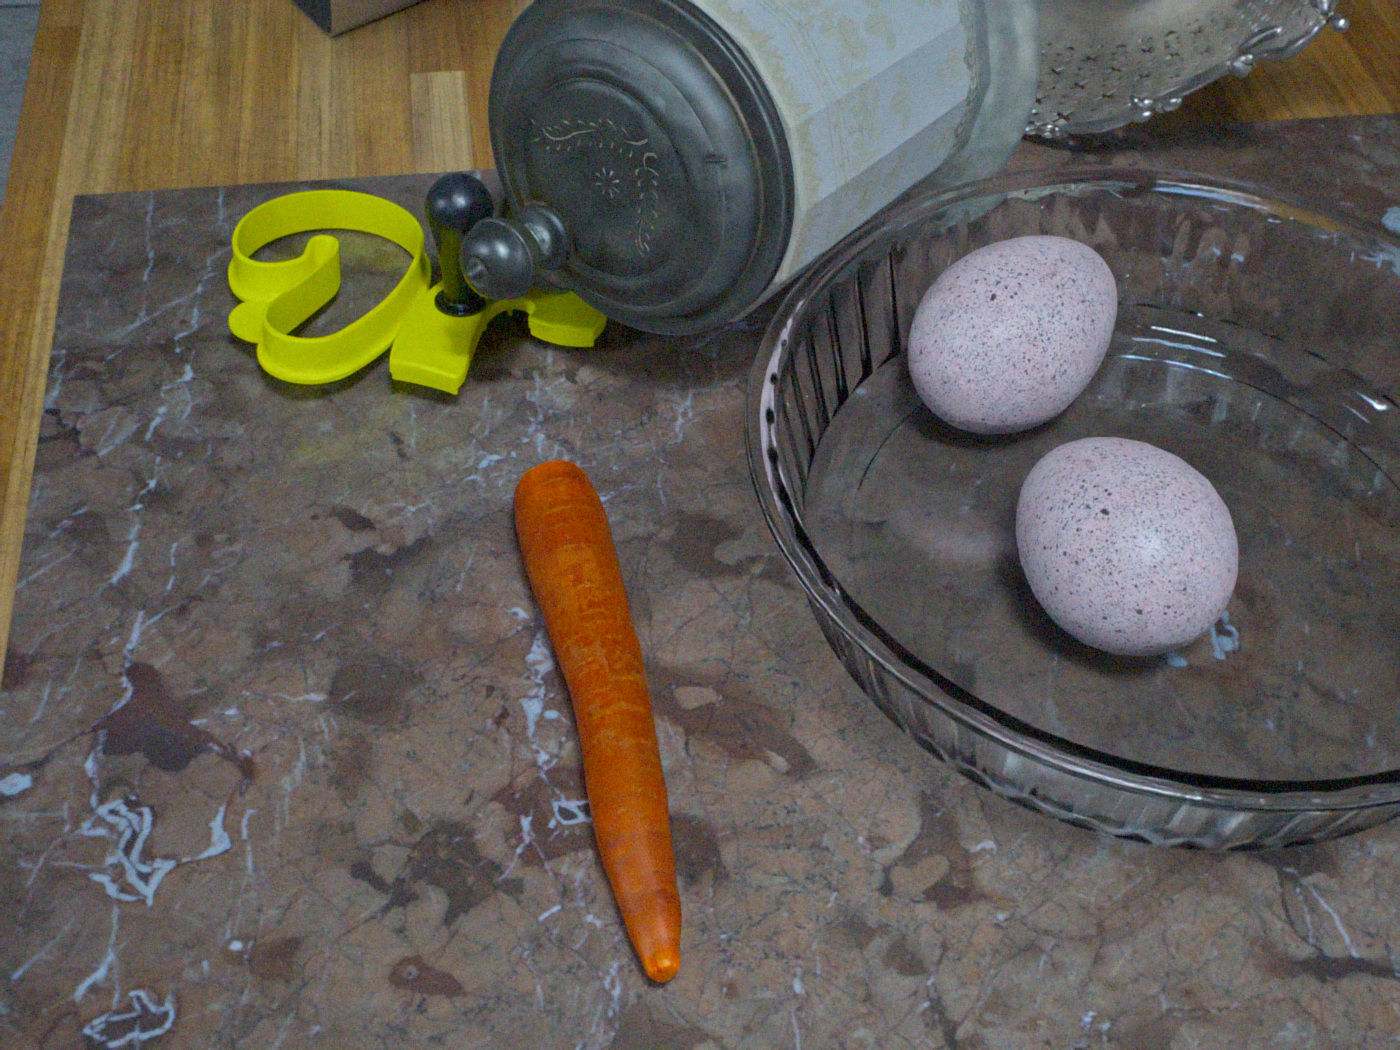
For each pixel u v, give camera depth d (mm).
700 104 490
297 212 637
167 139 683
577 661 491
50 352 599
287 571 537
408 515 554
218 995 442
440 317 594
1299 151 703
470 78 718
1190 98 727
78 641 516
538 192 536
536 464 571
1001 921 464
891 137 544
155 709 500
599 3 504
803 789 490
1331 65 747
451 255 580
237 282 608
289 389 590
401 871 468
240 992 443
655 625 528
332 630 522
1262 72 742
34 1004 439
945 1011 446
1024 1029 444
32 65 713
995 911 466
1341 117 720
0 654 512
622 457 574
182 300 619
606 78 499
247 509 553
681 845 476
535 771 491
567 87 509
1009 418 549
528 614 529
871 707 510
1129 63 715
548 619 507
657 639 524
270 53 725
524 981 448
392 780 487
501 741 497
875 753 499
